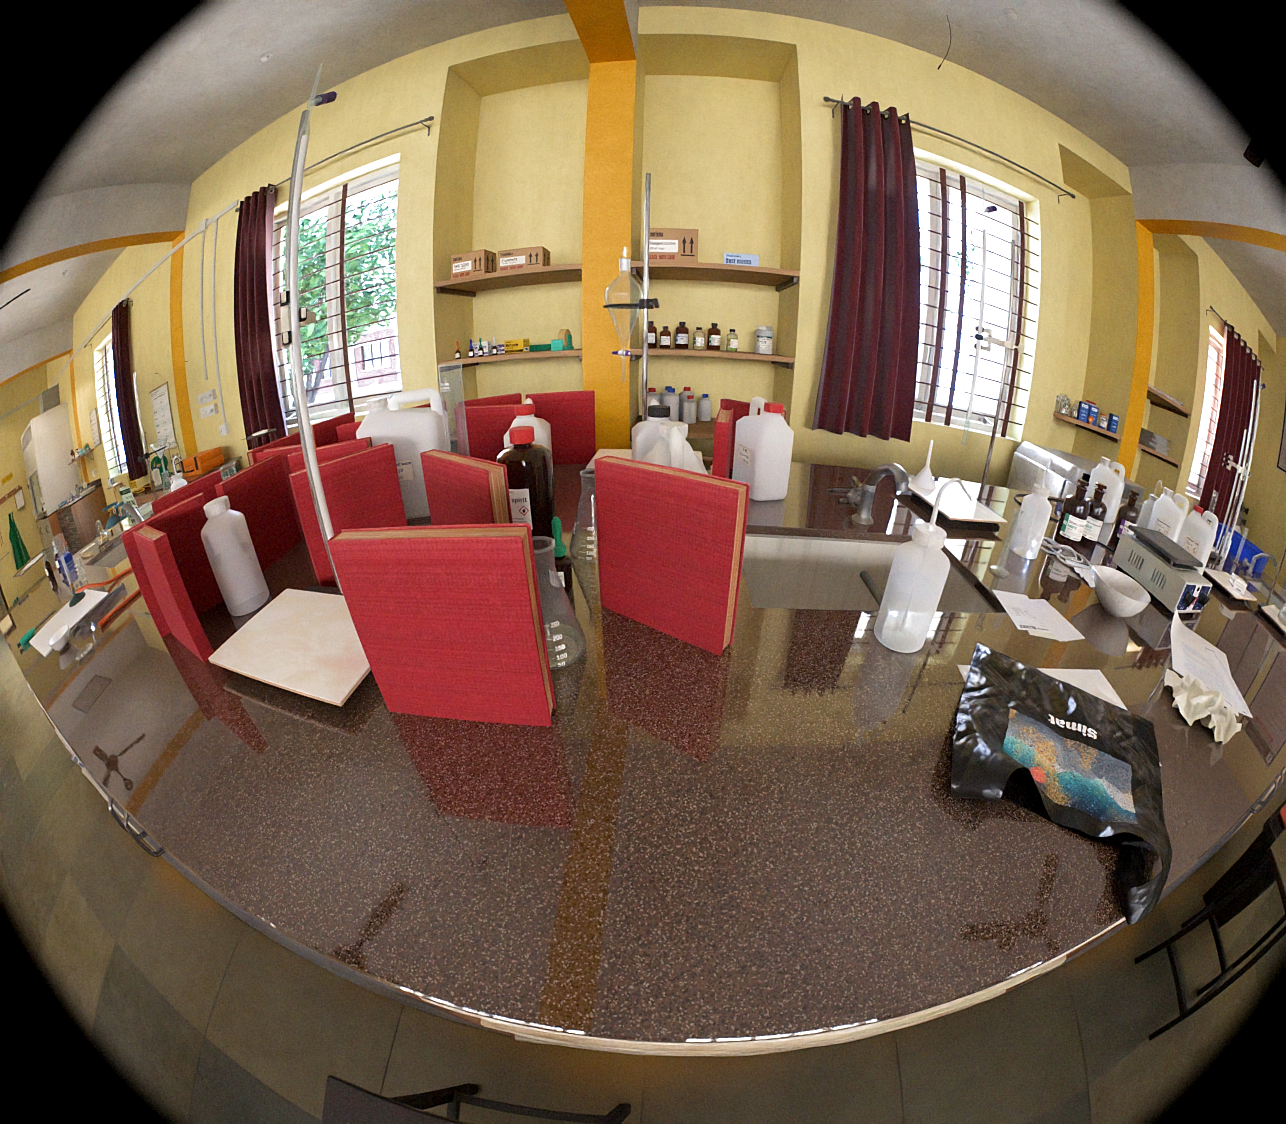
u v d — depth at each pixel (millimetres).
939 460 2386
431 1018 649
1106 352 2077
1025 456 2149
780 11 1032
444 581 360
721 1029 197
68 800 554
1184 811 234
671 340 2663
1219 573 762
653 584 567
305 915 222
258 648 464
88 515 2393
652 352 2227
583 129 1934
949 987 194
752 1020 202
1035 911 225
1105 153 1003
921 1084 461
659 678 515
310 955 424
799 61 1266
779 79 1626
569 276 2257
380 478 686
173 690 394
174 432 2367
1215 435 1785
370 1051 509
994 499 1199
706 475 491
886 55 1128
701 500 478
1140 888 172
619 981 230
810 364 2196
